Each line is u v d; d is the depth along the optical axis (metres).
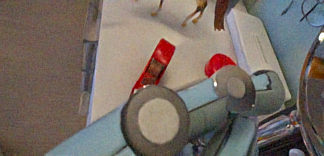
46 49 1.121
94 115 0.272
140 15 0.402
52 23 1.217
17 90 0.960
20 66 1.021
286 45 0.455
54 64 1.096
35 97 0.977
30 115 0.930
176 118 0.062
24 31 1.122
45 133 0.918
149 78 0.290
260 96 0.077
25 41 1.096
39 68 1.054
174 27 0.424
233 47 0.469
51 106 0.985
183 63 0.382
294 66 0.431
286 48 0.454
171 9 0.450
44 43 1.134
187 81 0.364
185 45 0.409
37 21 1.185
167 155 0.058
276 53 0.478
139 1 0.422
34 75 1.026
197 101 0.071
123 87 0.309
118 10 0.386
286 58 0.452
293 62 0.434
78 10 1.342
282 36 0.468
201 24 0.465
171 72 0.360
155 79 0.288
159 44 0.284
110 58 0.326
